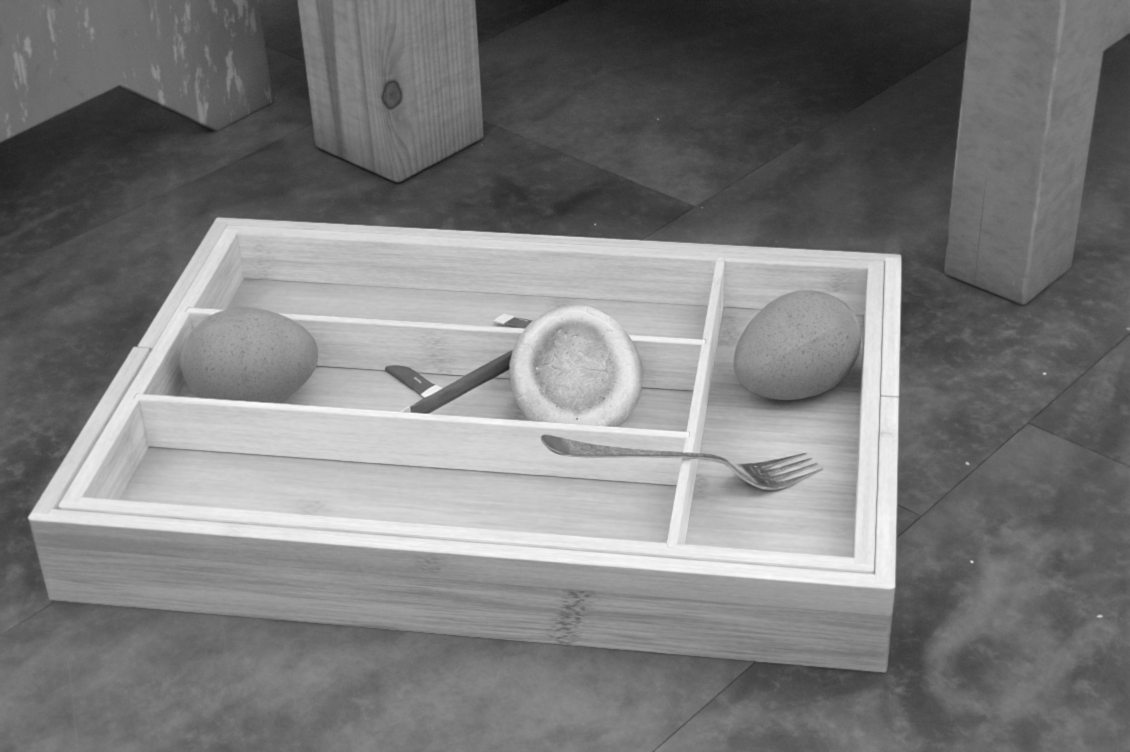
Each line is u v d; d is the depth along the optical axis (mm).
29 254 1248
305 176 1326
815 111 1384
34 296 1204
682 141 1352
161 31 1309
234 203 1297
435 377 1076
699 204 1277
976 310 1156
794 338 1011
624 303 1135
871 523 904
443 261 1141
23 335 1166
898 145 1337
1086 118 1121
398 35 1254
